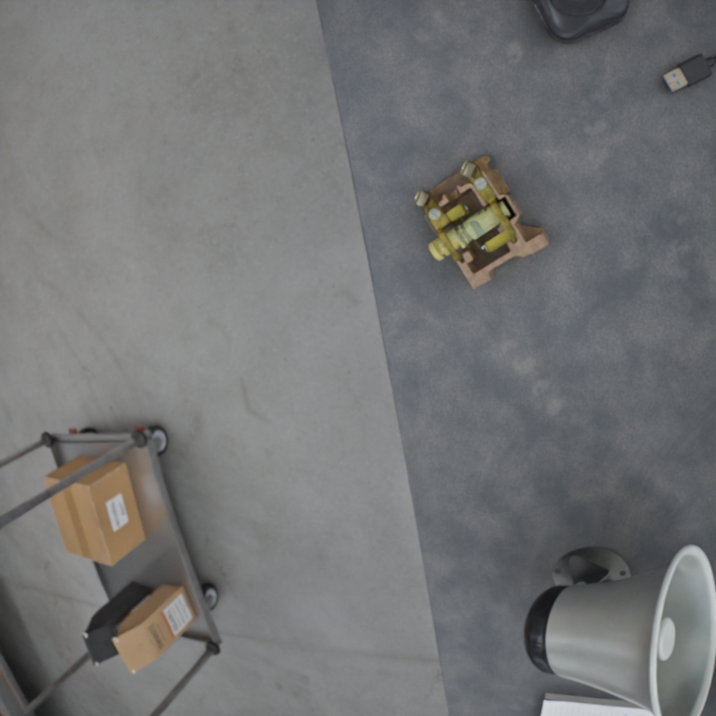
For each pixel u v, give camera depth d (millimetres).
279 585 1797
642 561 413
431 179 396
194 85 1421
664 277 356
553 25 320
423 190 378
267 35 1312
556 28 320
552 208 372
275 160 1399
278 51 1314
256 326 1552
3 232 1845
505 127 368
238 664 2009
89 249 1704
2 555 2486
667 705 319
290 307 1498
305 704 1944
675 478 387
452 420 441
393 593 1638
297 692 1937
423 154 393
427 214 376
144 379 1759
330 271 1429
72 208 1688
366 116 400
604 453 403
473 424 436
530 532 443
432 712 1732
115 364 1791
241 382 1621
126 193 1594
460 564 474
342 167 1343
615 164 348
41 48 1574
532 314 397
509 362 412
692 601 360
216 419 1693
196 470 1783
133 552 1815
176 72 1429
